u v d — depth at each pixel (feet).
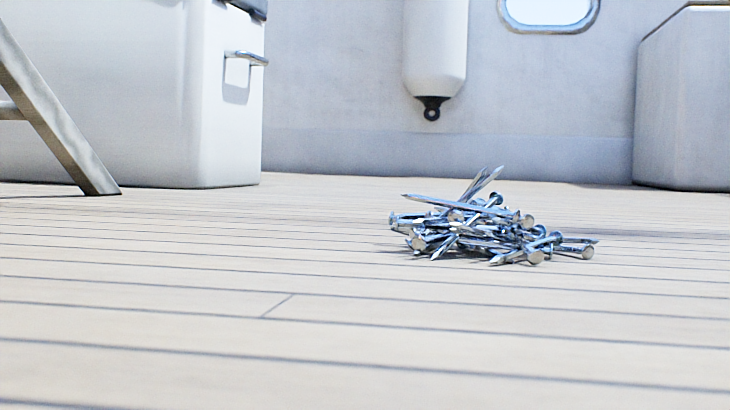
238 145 4.383
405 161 8.608
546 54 8.342
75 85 4.010
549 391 0.648
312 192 4.078
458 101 8.508
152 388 0.621
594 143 8.293
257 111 4.643
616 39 8.226
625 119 8.252
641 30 8.184
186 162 3.913
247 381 0.648
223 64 4.135
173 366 0.686
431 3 7.844
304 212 2.613
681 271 1.431
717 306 1.078
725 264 1.559
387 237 1.874
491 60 8.433
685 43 6.217
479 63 8.454
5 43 2.582
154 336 0.795
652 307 1.053
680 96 6.254
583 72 8.293
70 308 0.920
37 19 4.040
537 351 0.785
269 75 8.815
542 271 1.370
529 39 8.362
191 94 3.901
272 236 1.809
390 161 8.633
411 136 8.585
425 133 8.569
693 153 6.233
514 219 1.482
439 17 7.844
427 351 0.770
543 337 0.849
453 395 0.629
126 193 3.406
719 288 1.242
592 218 2.786
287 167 8.814
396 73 8.596
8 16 4.077
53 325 0.829
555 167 8.366
